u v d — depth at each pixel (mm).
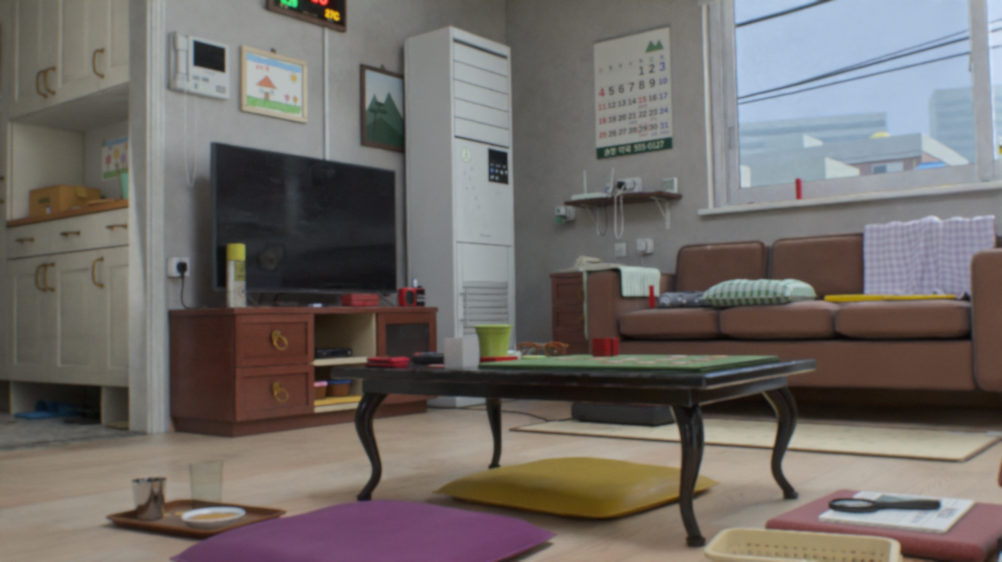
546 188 5079
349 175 4013
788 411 2016
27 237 4203
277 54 3963
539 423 3487
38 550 1672
